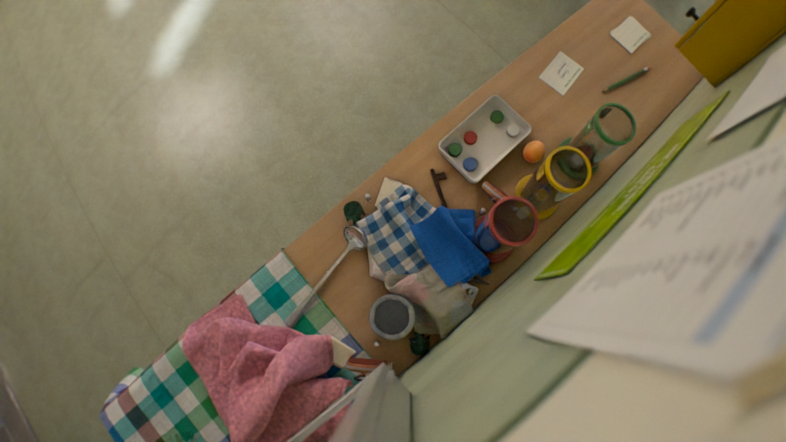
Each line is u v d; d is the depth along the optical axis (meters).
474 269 0.836
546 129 0.917
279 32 1.892
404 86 1.815
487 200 0.890
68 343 1.638
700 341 0.151
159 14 1.953
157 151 1.797
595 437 0.161
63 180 1.791
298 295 0.862
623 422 0.154
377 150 1.762
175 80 1.865
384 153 1.758
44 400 1.587
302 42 1.876
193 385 0.831
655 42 0.958
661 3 1.888
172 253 1.704
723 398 0.116
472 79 1.814
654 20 0.972
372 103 1.803
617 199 0.579
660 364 0.163
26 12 2.036
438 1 1.900
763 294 0.136
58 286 1.690
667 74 0.940
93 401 1.587
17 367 1.618
